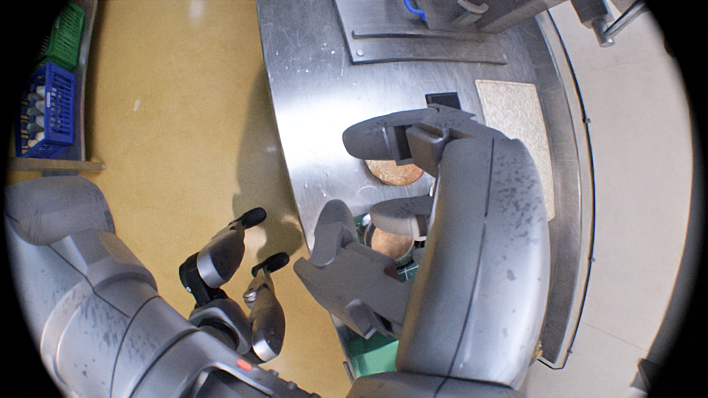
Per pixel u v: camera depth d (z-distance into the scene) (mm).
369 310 84
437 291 56
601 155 428
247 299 811
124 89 875
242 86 1087
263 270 1094
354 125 146
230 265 545
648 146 268
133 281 58
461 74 444
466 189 66
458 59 429
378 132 132
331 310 105
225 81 1059
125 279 55
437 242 63
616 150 373
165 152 1008
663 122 210
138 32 835
